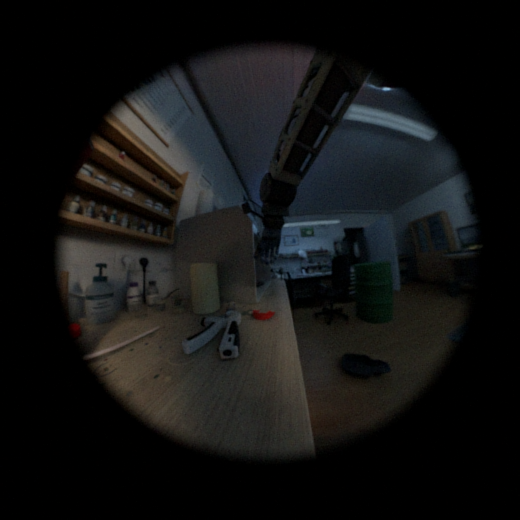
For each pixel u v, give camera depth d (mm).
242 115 674
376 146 840
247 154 1181
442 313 515
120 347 76
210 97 456
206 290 291
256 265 979
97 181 113
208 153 766
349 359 604
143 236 283
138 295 228
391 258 1846
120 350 71
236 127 793
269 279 944
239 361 113
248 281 398
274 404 55
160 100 214
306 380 526
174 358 97
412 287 1508
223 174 1100
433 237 1275
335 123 98
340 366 575
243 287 397
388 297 942
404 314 872
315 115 92
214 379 79
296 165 170
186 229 482
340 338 925
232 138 917
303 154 150
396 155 849
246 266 407
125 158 192
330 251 2690
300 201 2472
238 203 1613
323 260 2754
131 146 181
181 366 87
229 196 1282
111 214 191
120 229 200
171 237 423
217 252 434
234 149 1071
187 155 530
